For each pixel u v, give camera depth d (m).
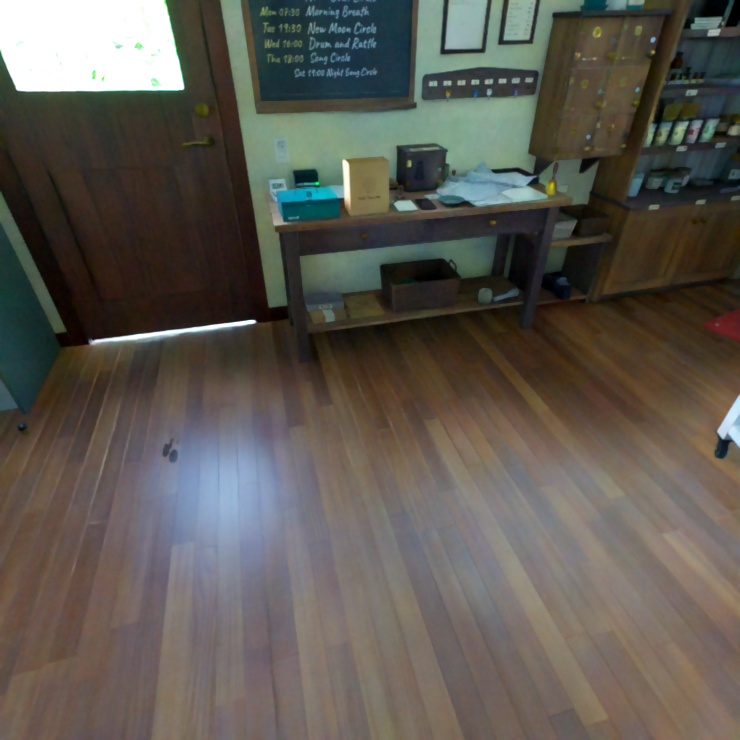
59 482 1.829
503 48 2.325
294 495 1.770
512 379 2.357
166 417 2.130
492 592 1.467
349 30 2.109
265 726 1.193
